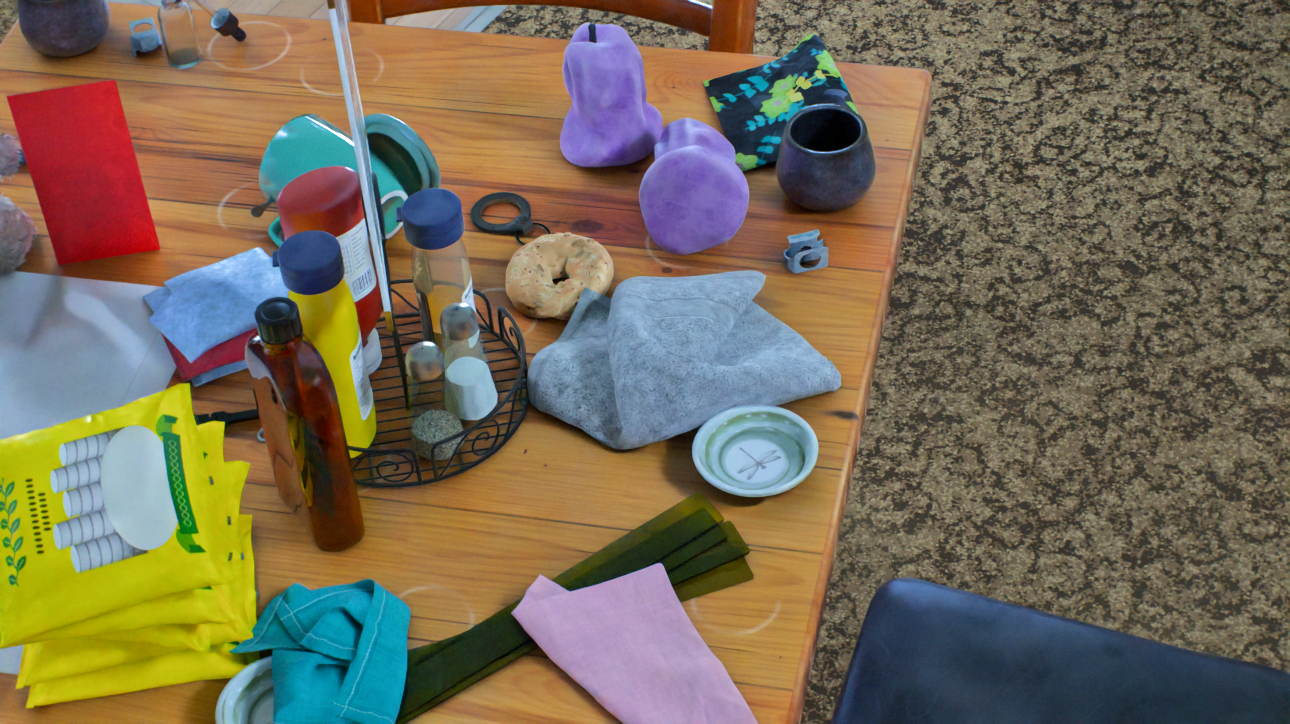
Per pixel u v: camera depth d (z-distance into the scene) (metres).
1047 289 3.051
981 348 2.979
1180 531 2.738
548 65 2.205
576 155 2.081
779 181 2.025
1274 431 2.844
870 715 1.986
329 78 2.211
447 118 2.156
